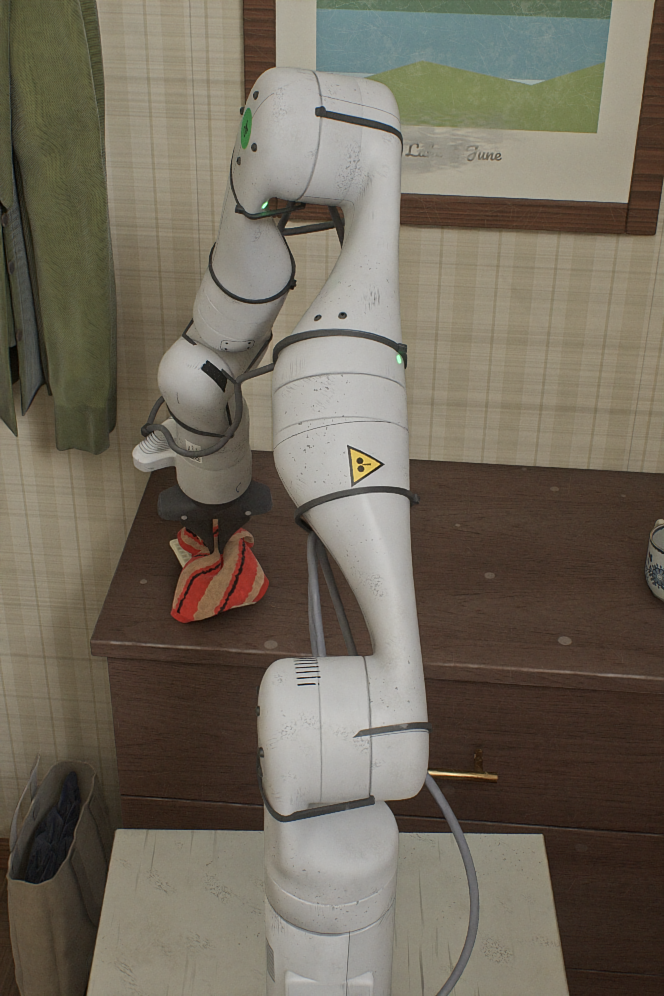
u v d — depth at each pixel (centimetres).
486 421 177.4
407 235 165.1
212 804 162.9
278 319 172.3
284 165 98.9
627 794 156.5
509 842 122.1
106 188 149.4
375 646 92.8
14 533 193.1
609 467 179.5
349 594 157.0
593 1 148.0
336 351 94.1
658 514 171.0
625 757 153.6
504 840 122.3
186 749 158.6
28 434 184.3
